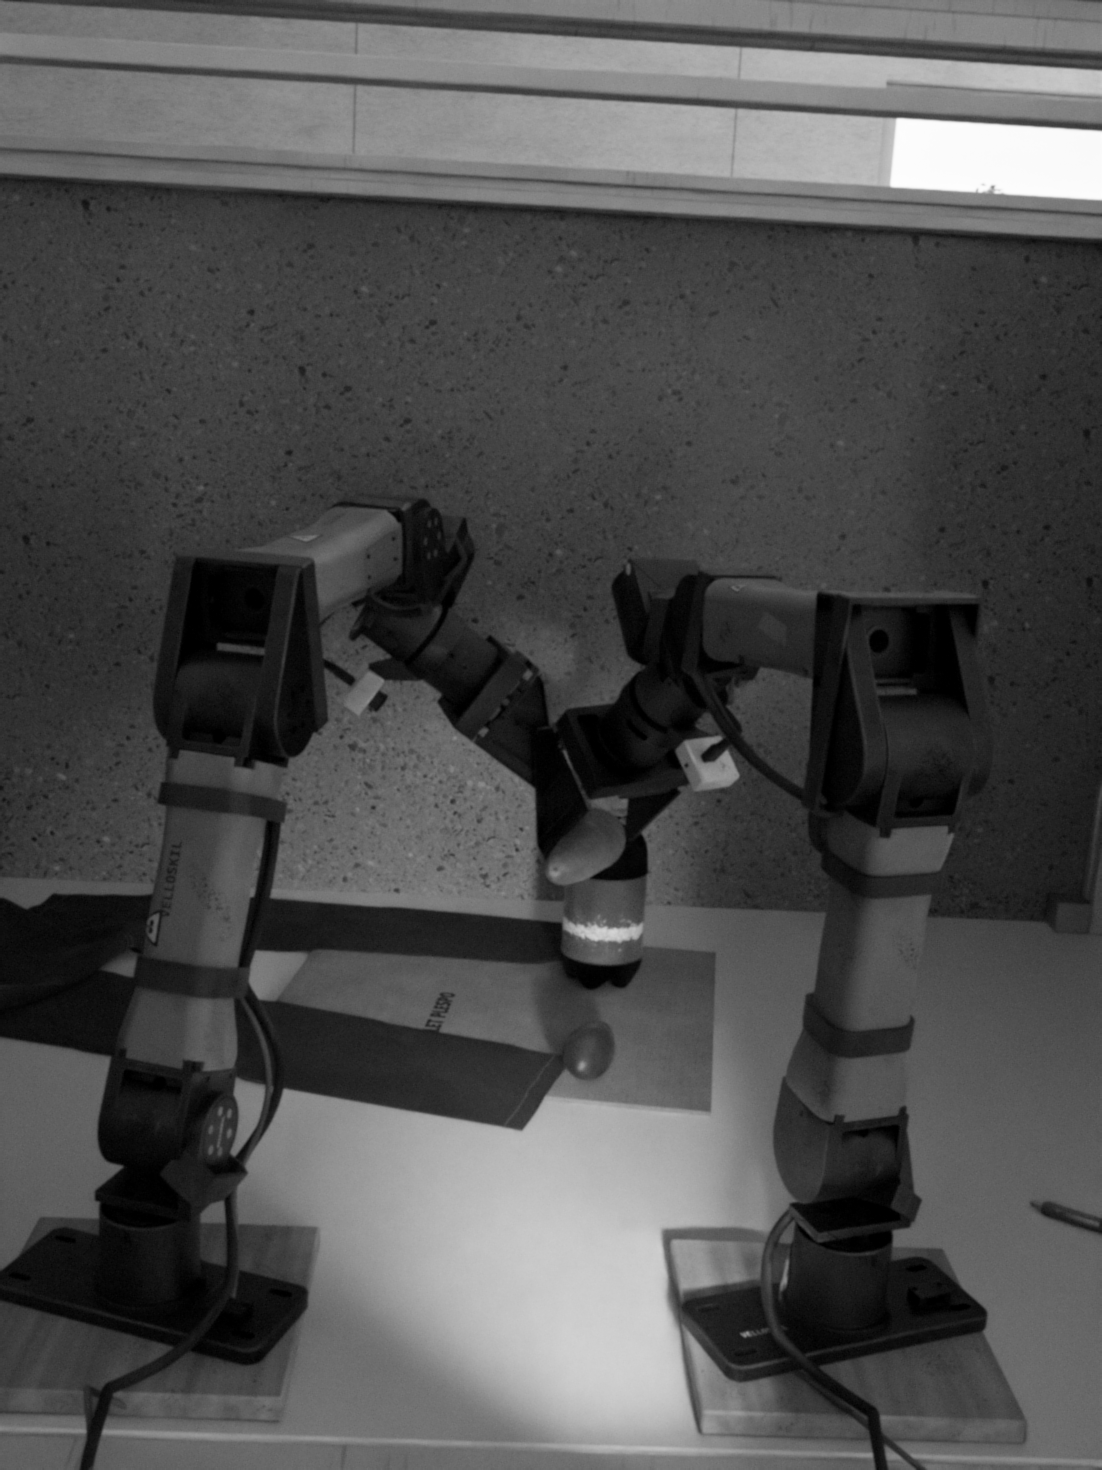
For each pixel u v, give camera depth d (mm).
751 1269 1084
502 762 1295
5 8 4763
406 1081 1360
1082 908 1837
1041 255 1711
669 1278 1097
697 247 1700
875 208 1666
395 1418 937
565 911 1585
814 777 932
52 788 1812
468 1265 1100
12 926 1571
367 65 1180
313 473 1742
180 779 1001
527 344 1717
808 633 978
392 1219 1153
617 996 1574
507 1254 1116
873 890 929
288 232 1685
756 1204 1202
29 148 1623
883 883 928
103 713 1795
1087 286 1719
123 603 1768
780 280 1709
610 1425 941
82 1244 1050
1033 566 1785
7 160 1625
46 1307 991
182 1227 981
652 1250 1131
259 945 1661
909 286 1714
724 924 1810
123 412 1722
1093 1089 1433
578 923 1568
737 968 1678
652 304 1712
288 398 1723
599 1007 1545
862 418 1744
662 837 1844
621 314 1713
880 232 1701
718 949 1730
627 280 1705
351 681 1287
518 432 1738
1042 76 4926
